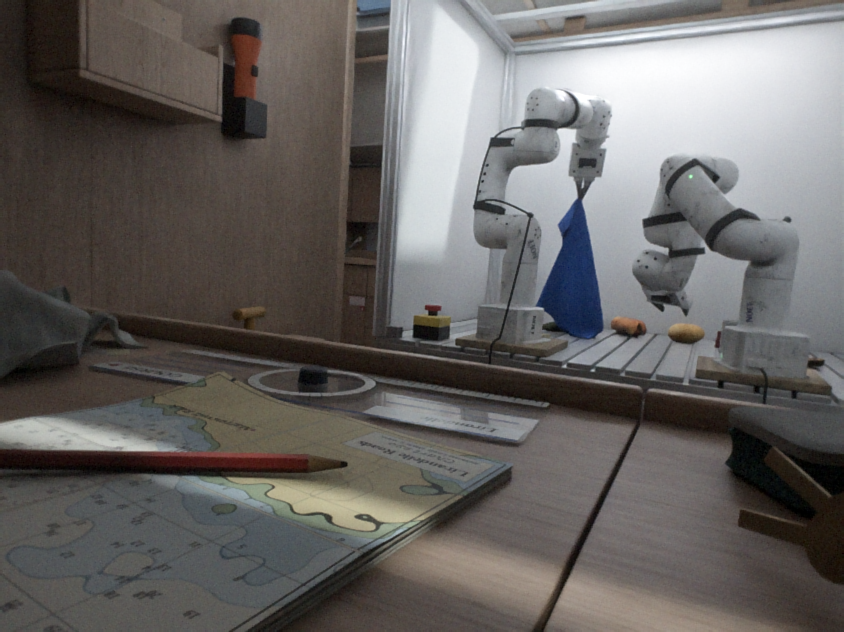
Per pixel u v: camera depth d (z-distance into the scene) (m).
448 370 0.459
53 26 0.736
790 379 1.039
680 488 0.273
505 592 0.177
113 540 0.181
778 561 0.210
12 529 0.183
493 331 1.291
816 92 1.627
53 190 0.805
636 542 0.216
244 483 0.228
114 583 0.160
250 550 0.179
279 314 1.250
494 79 1.905
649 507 0.249
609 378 1.148
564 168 1.933
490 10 2.450
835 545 0.188
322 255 1.367
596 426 0.371
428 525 0.213
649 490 0.268
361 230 3.932
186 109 0.865
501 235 1.318
